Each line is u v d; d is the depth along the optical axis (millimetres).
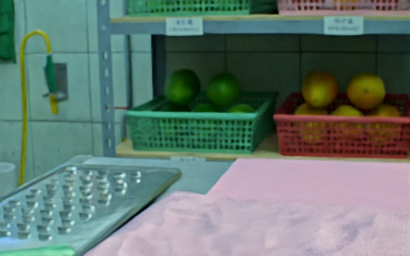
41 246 320
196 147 2000
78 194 412
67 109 2604
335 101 2342
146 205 401
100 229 345
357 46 2291
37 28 2577
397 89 2281
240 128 1950
